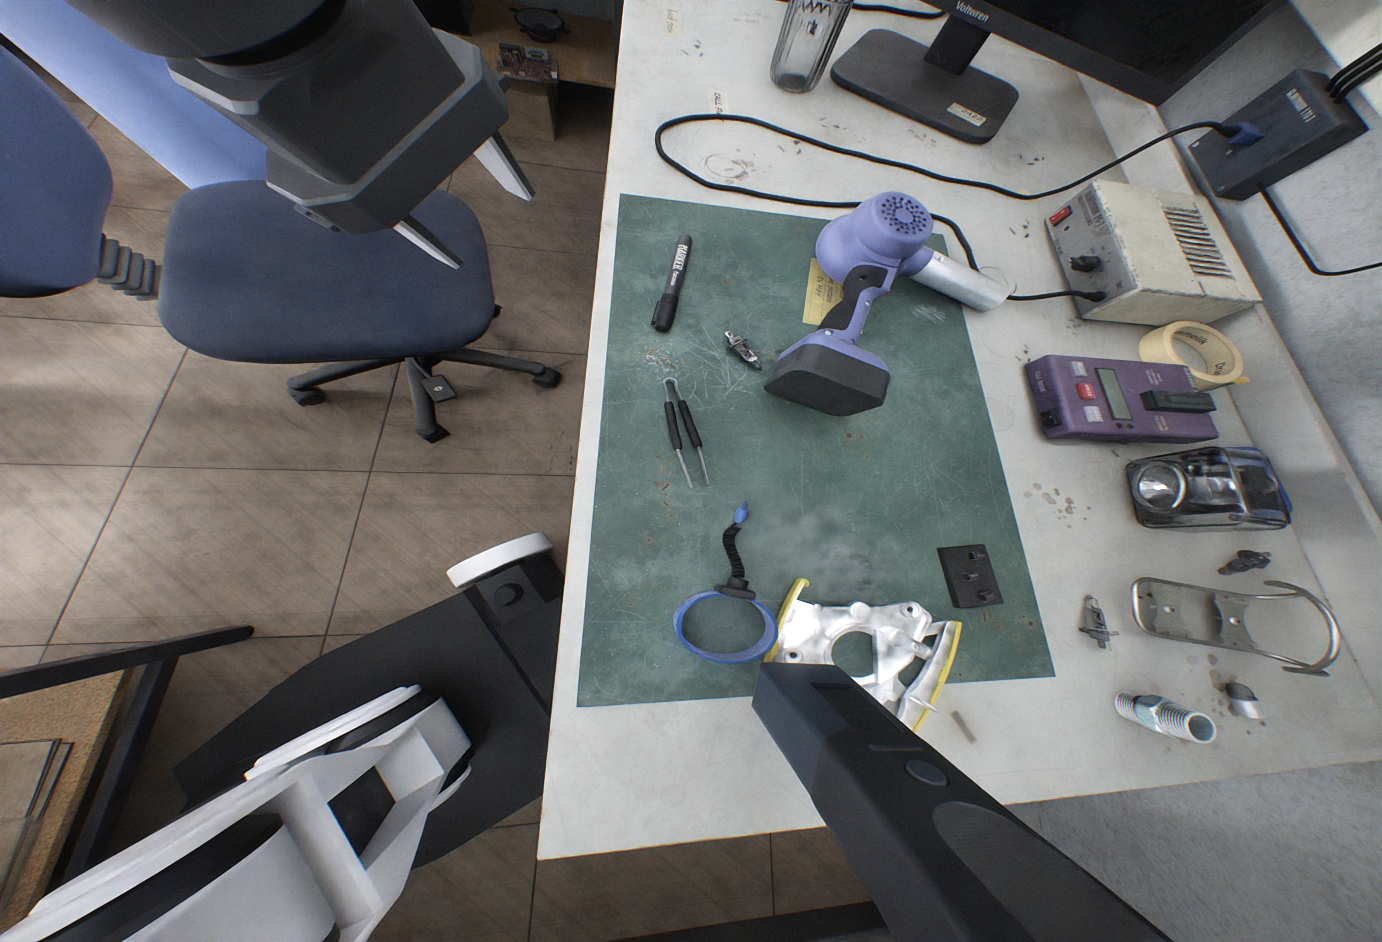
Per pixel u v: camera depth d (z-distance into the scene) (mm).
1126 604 378
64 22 569
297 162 184
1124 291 441
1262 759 350
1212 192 547
